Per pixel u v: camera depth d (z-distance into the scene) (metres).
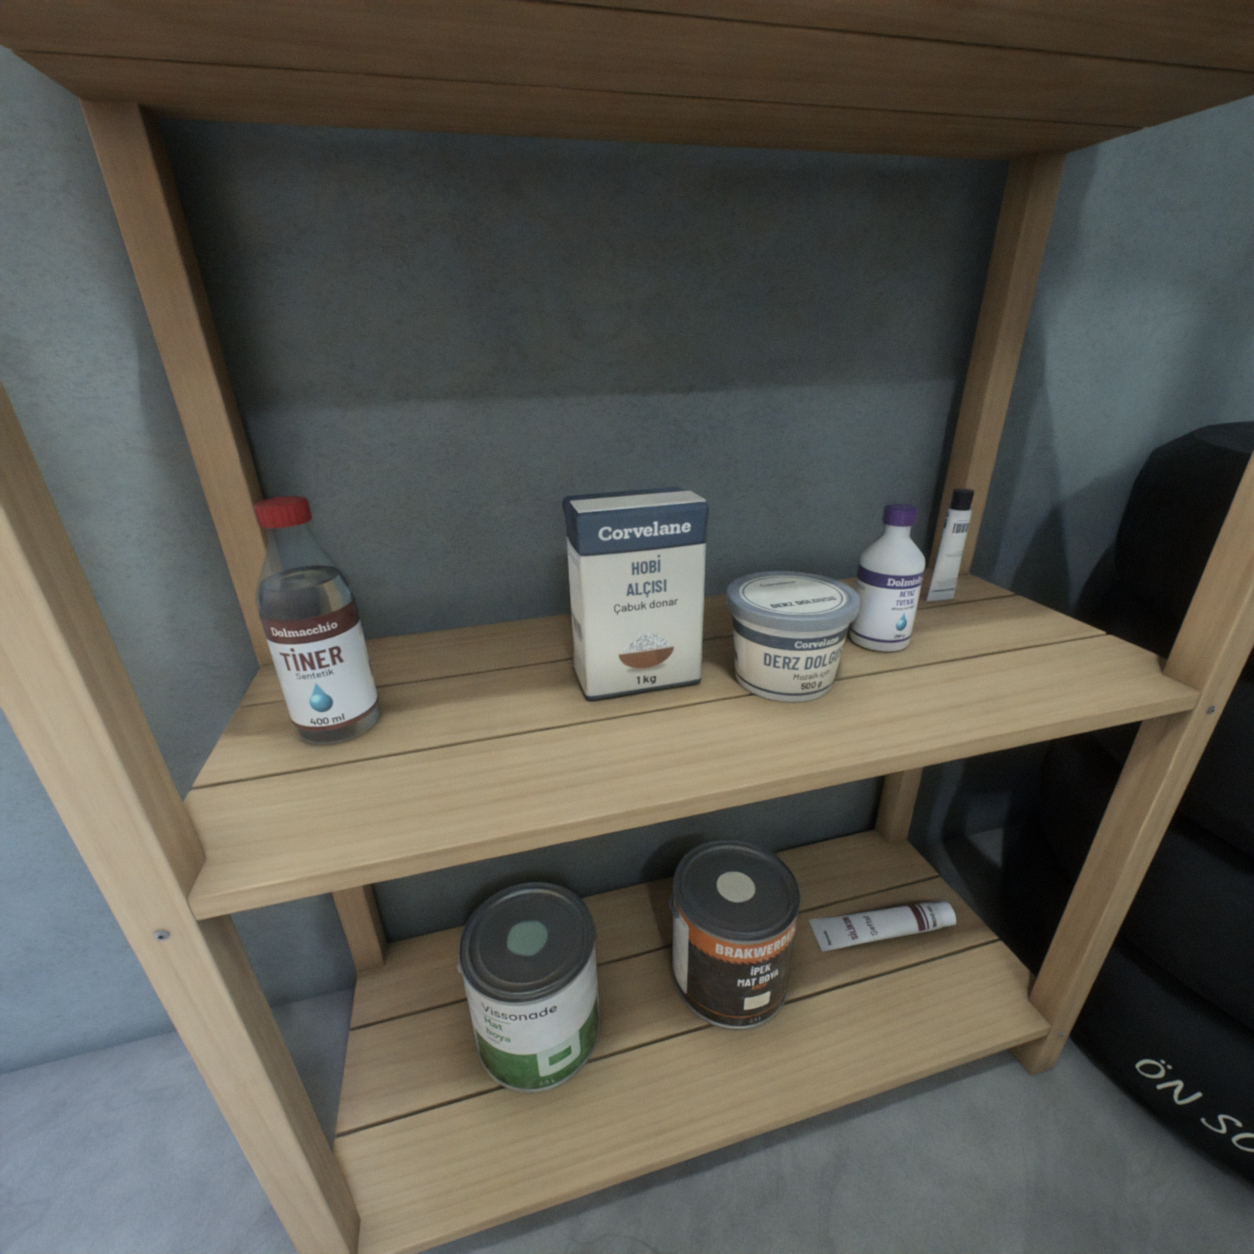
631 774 0.441
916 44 0.369
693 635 0.526
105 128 0.425
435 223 0.541
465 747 0.475
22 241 0.478
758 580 0.556
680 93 0.433
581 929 0.679
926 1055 0.694
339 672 0.461
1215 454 0.614
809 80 0.417
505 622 0.688
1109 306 0.750
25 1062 0.794
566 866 0.899
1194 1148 0.690
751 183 0.593
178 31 0.332
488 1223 0.576
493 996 0.612
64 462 0.543
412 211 0.533
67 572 0.285
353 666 0.470
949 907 0.830
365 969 0.806
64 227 0.481
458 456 0.626
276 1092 0.432
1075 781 0.773
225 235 0.508
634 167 0.563
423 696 0.547
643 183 0.570
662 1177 0.678
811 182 0.606
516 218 0.555
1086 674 0.553
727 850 0.779
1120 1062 0.723
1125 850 0.605
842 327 0.675
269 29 0.332
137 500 0.569
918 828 1.080
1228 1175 0.667
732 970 0.681
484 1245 0.630
